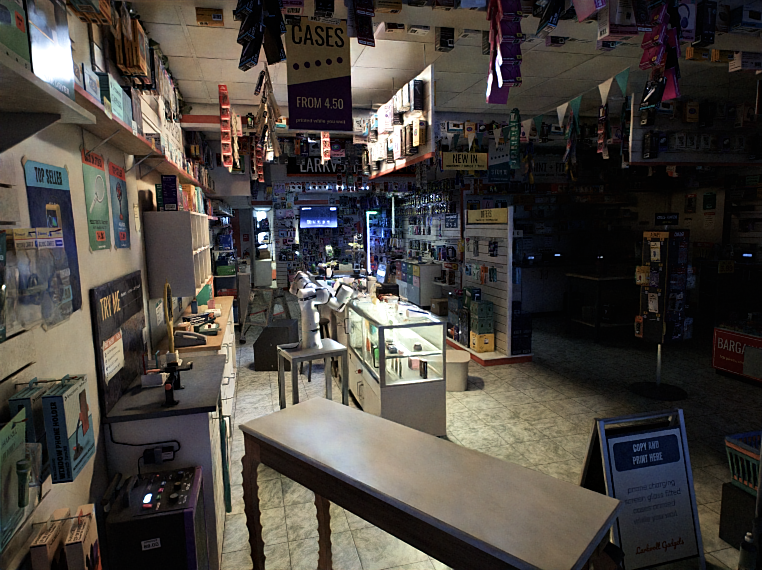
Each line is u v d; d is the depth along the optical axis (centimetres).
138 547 169.3
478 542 120.2
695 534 221.4
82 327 186.6
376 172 486.1
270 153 455.7
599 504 134.1
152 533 169.9
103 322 206.4
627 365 545.0
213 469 222.4
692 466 323.2
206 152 606.5
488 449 353.6
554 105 536.9
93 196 207.3
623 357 576.3
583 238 847.0
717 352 504.3
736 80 452.0
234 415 427.4
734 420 393.6
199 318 384.1
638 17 148.1
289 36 262.5
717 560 234.9
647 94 219.2
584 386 480.6
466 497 139.0
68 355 171.4
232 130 492.3
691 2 251.1
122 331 234.7
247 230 1307.0
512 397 455.4
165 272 306.4
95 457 193.1
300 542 255.2
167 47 336.7
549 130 586.2
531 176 705.6
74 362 176.6
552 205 856.9
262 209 1418.6
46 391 131.8
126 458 207.8
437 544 129.8
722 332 497.7
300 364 577.6
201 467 203.5
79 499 174.3
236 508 287.1
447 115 556.3
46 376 152.9
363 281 524.7
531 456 341.7
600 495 138.5
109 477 207.0
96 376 199.5
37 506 138.8
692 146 429.8
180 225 305.3
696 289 875.4
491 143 682.5
